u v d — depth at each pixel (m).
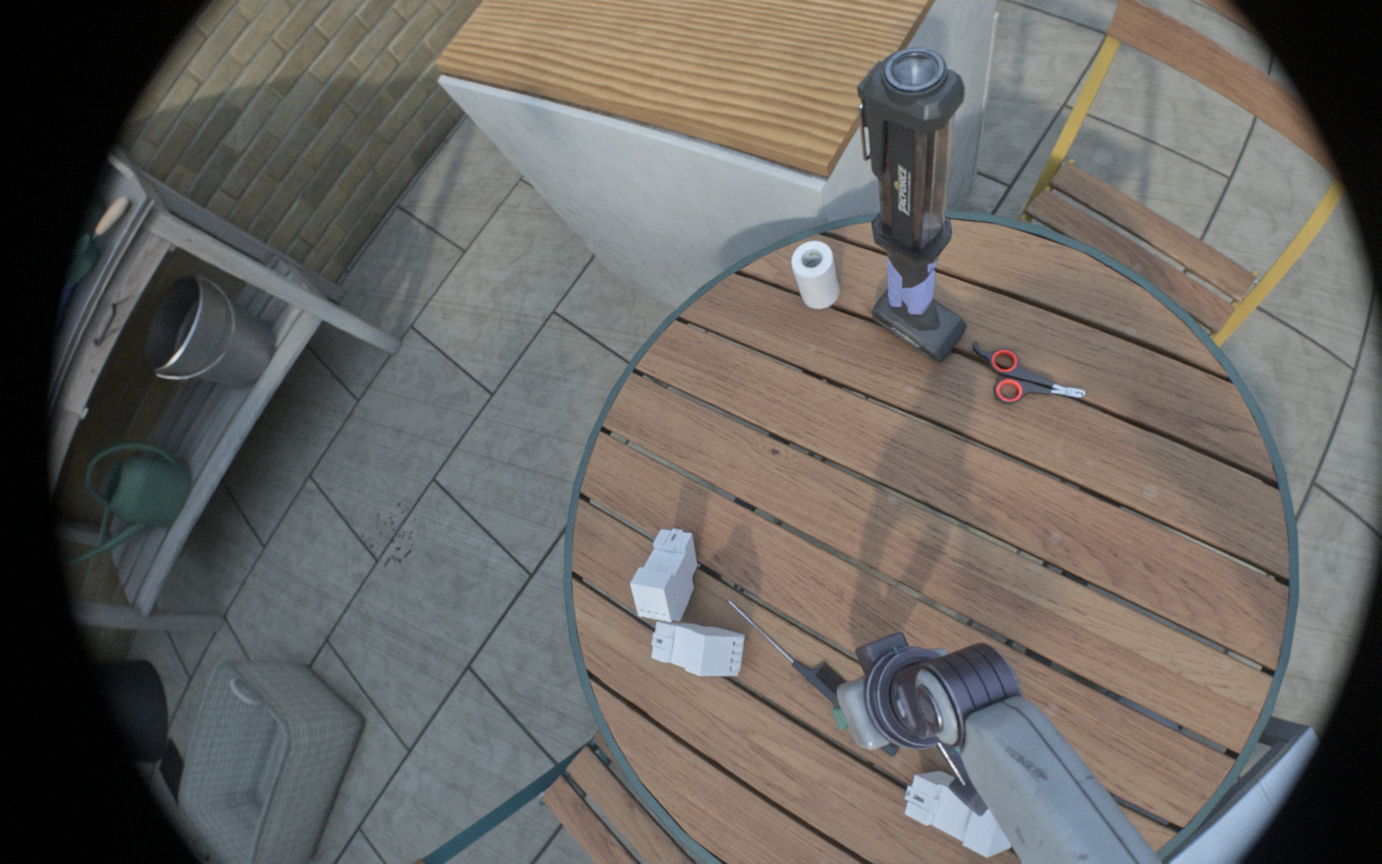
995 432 0.589
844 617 0.586
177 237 1.171
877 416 0.628
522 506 1.573
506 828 1.360
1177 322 0.561
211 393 1.654
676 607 0.591
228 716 1.469
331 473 1.812
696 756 0.592
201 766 1.411
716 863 0.560
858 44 0.696
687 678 0.615
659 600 0.566
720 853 0.560
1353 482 1.023
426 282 1.897
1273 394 1.121
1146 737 0.481
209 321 1.392
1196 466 0.525
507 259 1.815
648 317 1.610
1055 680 0.517
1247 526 0.498
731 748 0.584
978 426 0.595
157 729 1.746
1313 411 1.085
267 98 1.530
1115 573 0.525
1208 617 0.490
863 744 0.400
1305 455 1.072
